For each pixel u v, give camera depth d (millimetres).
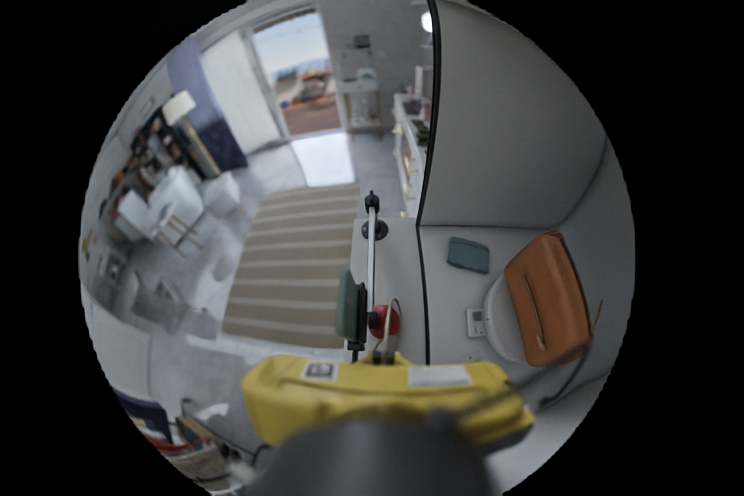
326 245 1420
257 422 79
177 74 699
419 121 814
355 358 239
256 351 1088
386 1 562
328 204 1634
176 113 889
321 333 1106
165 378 958
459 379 107
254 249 1510
